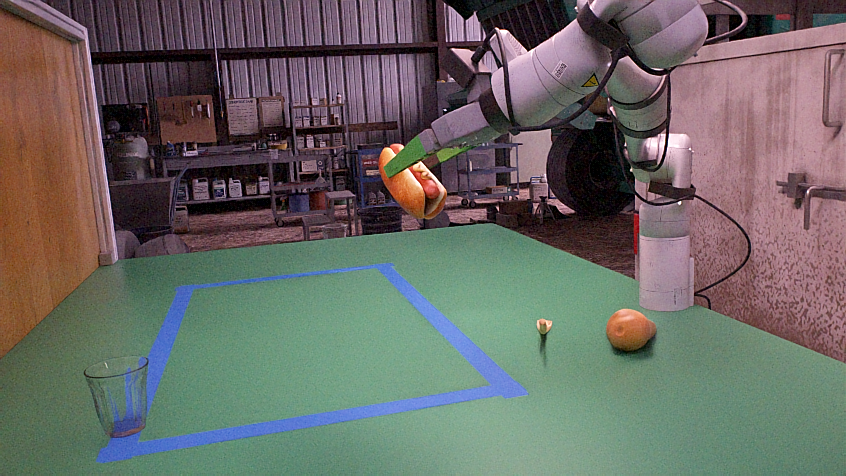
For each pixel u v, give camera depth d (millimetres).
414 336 1212
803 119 1820
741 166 2061
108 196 2064
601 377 980
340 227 6709
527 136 10931
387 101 11310
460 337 1191
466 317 1306
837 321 1781
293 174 10204
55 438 882
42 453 842
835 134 1728
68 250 1716
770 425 806
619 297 1381
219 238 7886
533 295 1433
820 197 1793
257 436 856
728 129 2098
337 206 10199
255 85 10677
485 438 817
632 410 868
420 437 829
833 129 1733
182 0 10193
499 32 722
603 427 827
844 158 1710
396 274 1697
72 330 1371
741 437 782
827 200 1773
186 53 10138
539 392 940
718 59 2098
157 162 10471
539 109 691
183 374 1089
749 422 817
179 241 3249
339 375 1046
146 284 1747
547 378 988
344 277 1698
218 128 10429
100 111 10107
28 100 1516
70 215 1767
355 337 1225
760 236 2015
